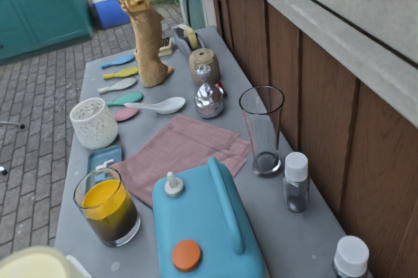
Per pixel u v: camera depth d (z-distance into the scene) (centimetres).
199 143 64.4
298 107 53.4
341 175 43.7
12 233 163.8
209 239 35.0
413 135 28.8
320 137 49.0
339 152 42.5
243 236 34.7
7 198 184.0
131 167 62.3
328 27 31.3
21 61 337.1
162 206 39.8
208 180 41.3
